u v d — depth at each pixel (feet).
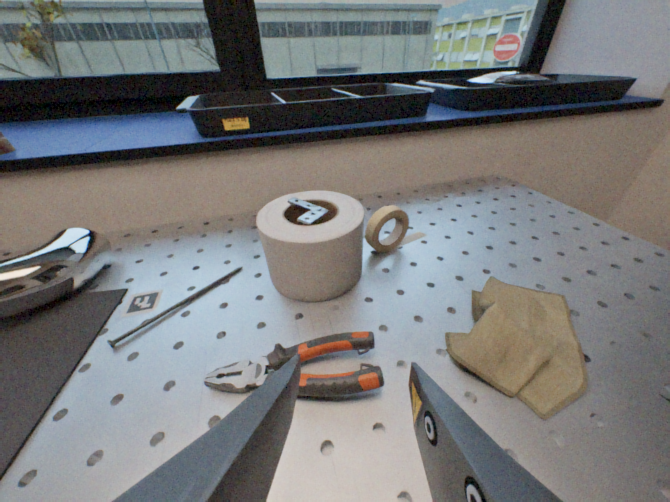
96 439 0.814
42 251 1.198
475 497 0.169
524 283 1.306
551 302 1.191
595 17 3.017
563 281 1.310
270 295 1.287
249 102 2.556
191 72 2.637
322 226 1.123
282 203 1.313
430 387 0.260
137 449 0.790
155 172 1.827
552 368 0.942
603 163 2.986
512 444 0.775
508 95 2.337
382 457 0.759
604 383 0.909
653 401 0.859
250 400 0.231
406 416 0.843
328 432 0.813
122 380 0.963
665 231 3.135
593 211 3.460
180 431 0.825
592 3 3.020
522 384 0.879
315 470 0.739
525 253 1.498
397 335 1.085
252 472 0.201
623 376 0.926
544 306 1.179
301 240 1.047
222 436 0.192
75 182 1.735
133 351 1.058
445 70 3.359
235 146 1.821
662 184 3.088
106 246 1.443
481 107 2.355
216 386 0.904
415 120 2.125
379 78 3.207
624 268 1.375
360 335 0.980
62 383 0.948
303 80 3.007
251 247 1.617
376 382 0.850
